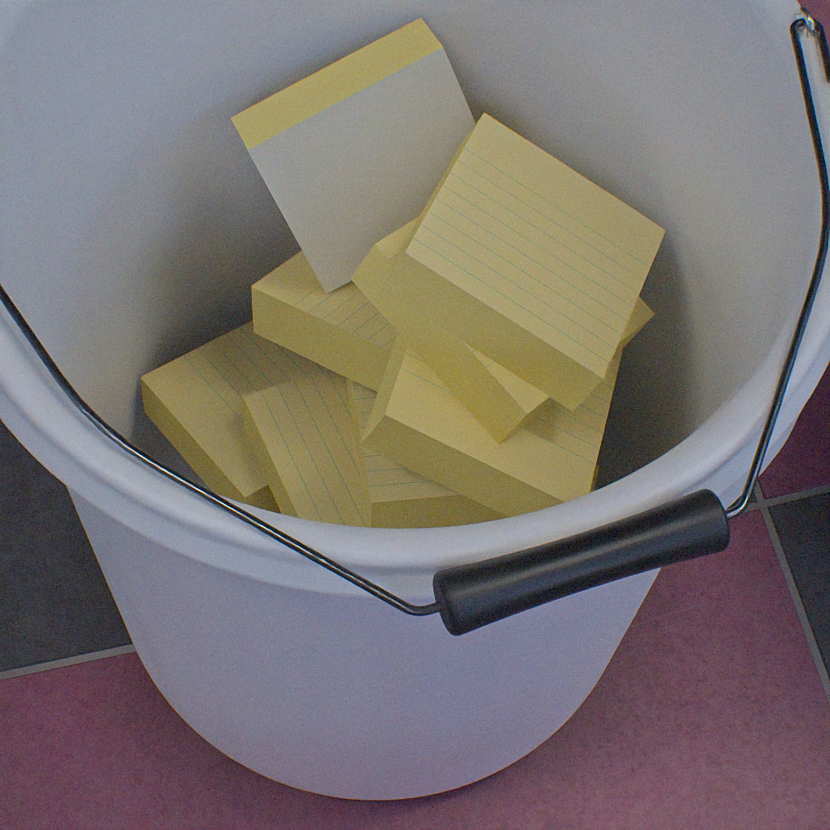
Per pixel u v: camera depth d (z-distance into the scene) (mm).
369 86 834
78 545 1052
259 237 986
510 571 582
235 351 996
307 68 882
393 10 853
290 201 862
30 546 1050
